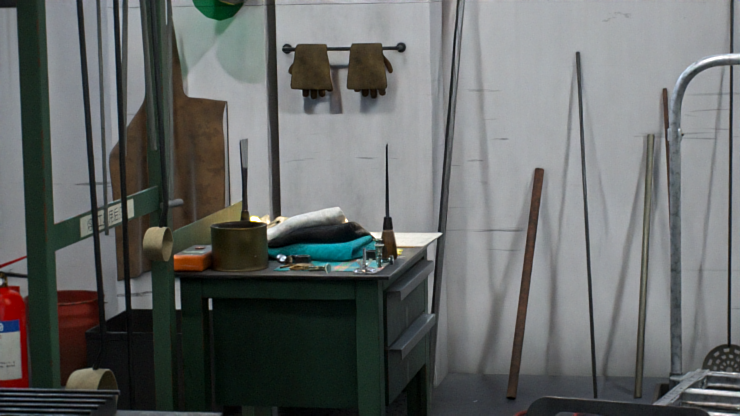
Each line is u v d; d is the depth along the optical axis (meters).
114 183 6.409
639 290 6.552
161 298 3.952
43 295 3.282
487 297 6.651
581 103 6.454
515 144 6.577
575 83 6.517
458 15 6.424
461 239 6.646
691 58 6.437
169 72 3.842
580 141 6.432
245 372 4.134
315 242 4.197
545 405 4.254
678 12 6.429
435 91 6.442
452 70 6.387
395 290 4.073
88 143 3.348
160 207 3.806
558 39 6.512
